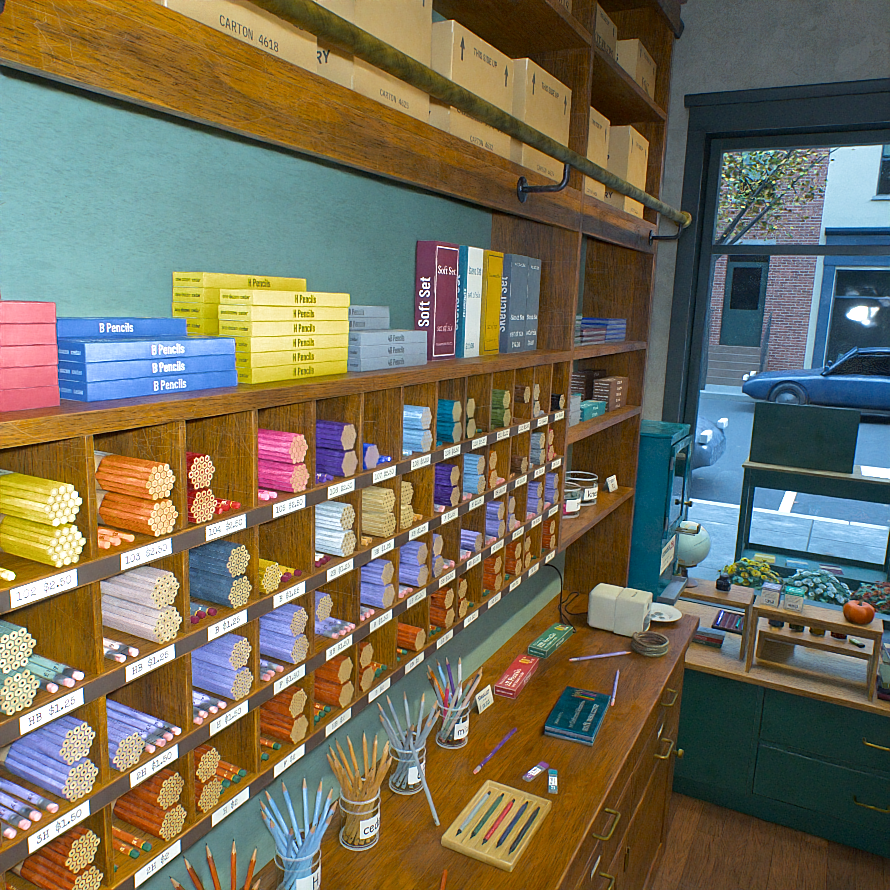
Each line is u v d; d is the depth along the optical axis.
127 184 0.871
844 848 2.685
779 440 5.003
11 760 0.686
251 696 0.854
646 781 2.032
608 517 2.411
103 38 0.599
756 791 2.788
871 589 3.709
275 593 0.870
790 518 6.976
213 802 0.825
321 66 0.942
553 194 1.476
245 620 0.829
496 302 1.468
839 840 2.709
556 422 1.717
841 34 2.833
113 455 0.744
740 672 2.757
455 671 1.838
